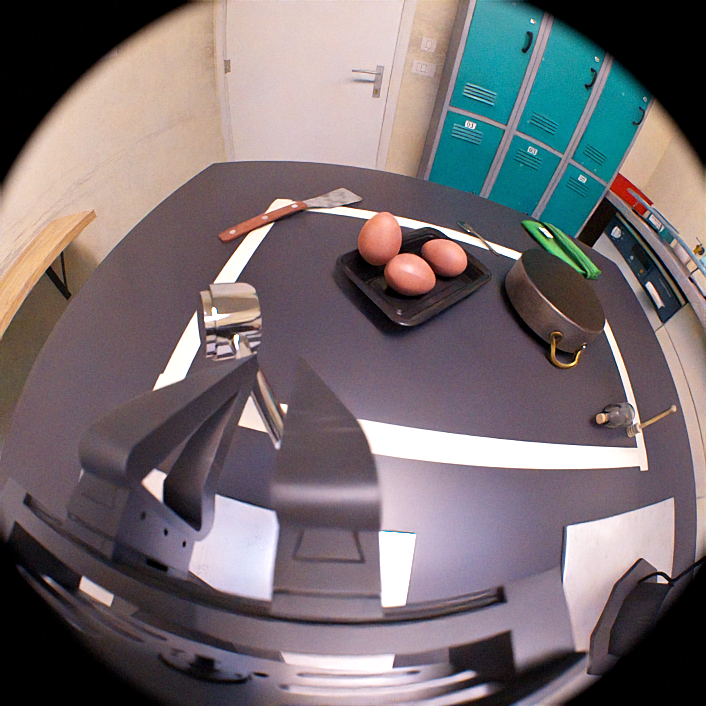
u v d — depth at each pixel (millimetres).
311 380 86
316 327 337
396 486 251
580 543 210
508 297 417
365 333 340
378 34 621
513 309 403
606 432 303
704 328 319
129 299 331
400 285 342
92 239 651
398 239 323
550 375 343
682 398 409
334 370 309
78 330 289
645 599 110
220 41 586
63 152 322
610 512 236
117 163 601
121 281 349
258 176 570
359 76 856
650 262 568
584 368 362
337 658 146
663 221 463
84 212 413
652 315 580
